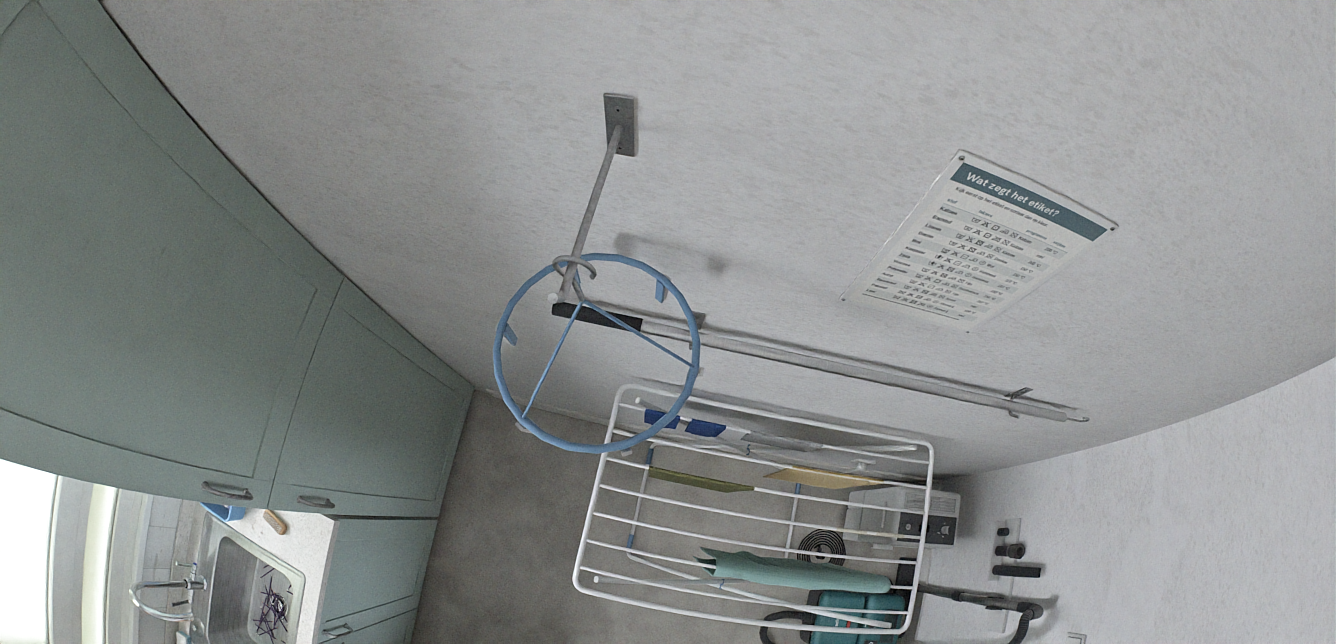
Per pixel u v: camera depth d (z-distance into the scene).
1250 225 0.201
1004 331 0.582
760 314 0.740
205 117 0.481
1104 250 0.358
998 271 0.458
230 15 0.307
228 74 0.396
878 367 0.825
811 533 1.896
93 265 0.359
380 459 1.330
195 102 0.446
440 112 0.449
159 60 0.354
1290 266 0.184
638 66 0.356
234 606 1.013
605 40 0.336
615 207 0.560
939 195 0.388
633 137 0.435
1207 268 0.286
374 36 0.351
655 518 1.933
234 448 0.717
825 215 0.478
